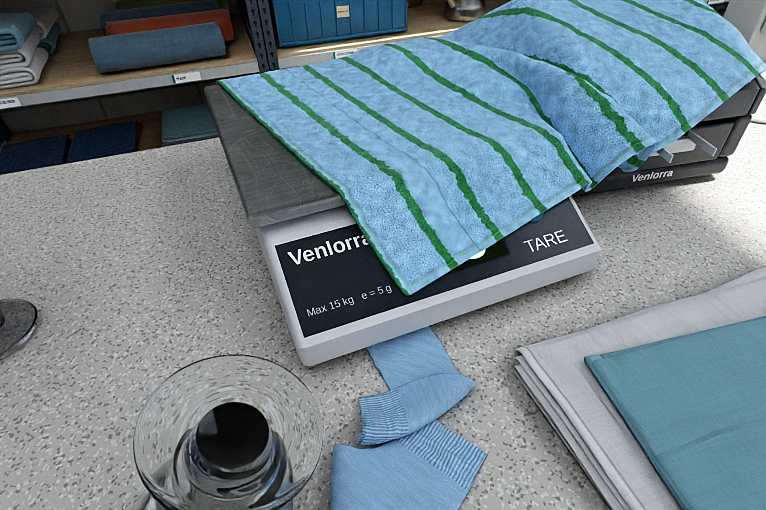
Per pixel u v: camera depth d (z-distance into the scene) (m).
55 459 0.355
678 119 0.493
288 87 0.563
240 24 2.165
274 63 1.906
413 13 2.223
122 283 0.483
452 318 0.441
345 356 0.414
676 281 0.469
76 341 0.432
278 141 0.482
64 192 0.599
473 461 0.344
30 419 0.378
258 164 0.453
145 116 2.419
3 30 1.603
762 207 0.548
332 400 0.384
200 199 0.583
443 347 0.417
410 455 0.346
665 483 0.313
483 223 0.436
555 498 0.327
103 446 0.361
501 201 0.446
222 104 0.544
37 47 1.920
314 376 0.400
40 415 0.380
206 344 0.426
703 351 0.370
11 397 0.393
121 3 2.053
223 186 0.601
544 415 0.371
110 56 1.739
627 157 0.464
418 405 0.365
